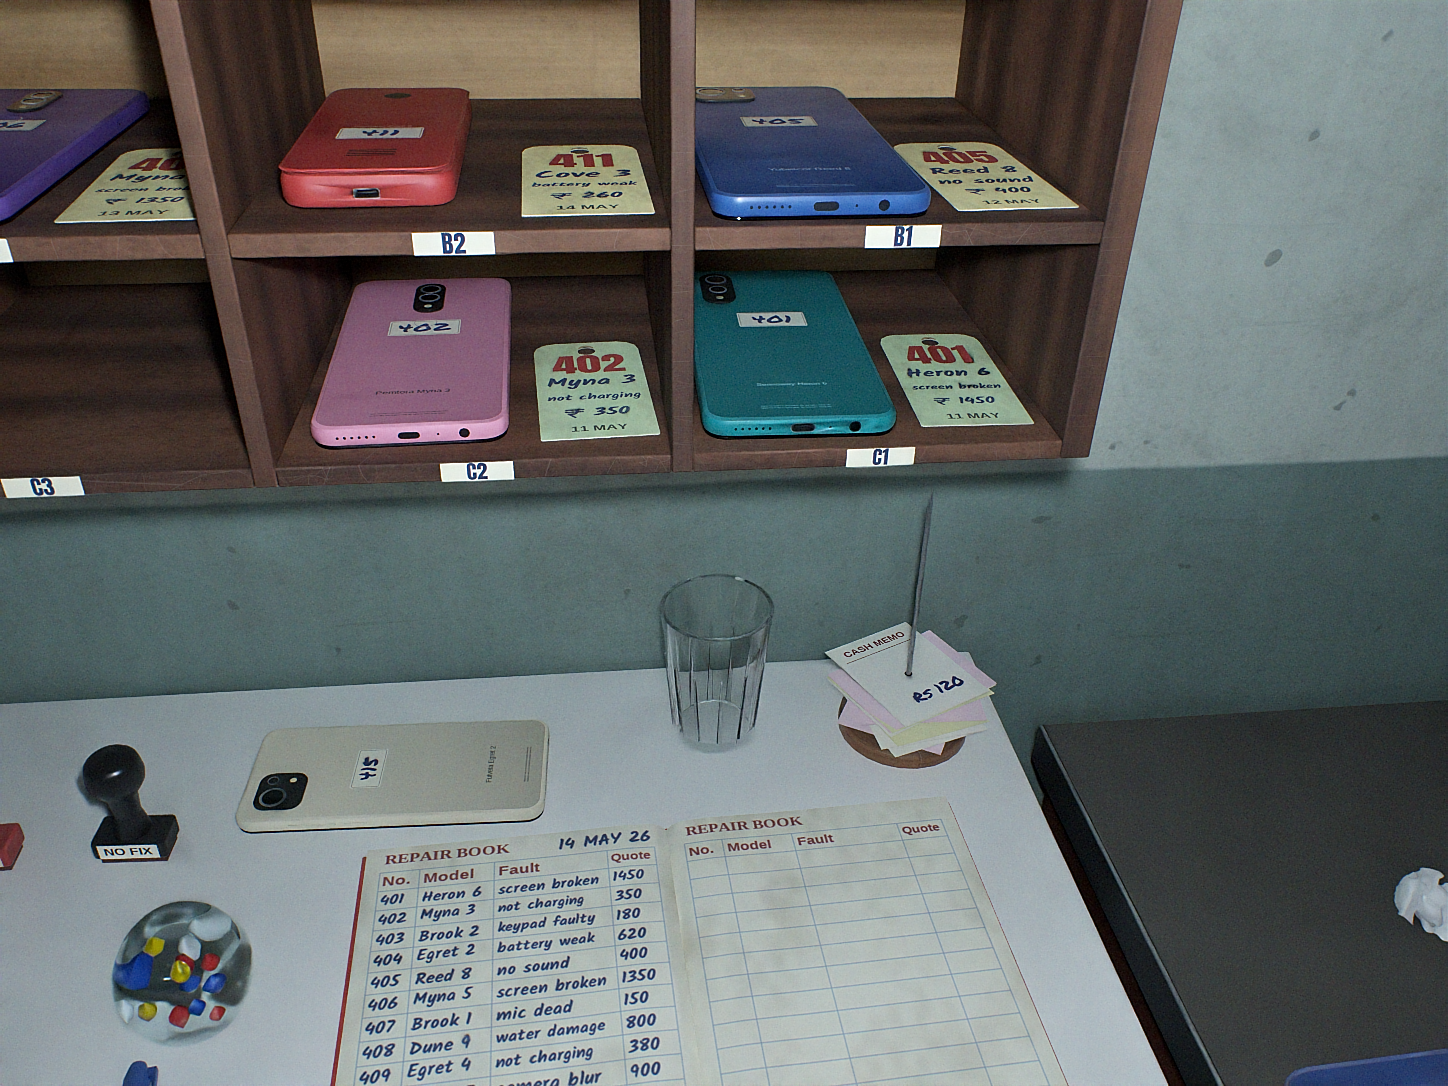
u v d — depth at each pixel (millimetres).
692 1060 507
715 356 497
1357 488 739
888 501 705
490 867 592
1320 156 621
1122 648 787
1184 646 792
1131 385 682
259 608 695
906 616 752
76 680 707
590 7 535
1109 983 554
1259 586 772
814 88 541
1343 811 714
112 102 490
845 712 682
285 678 723
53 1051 513
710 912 571
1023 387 498
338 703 708
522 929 560
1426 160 629
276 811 622
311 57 516
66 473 421
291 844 615
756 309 542
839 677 691
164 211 398
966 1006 530
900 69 564
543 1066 501
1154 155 611
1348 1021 592
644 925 563
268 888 590
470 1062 502
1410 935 637
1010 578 746
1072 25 433
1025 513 721
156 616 690
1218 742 763
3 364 496
